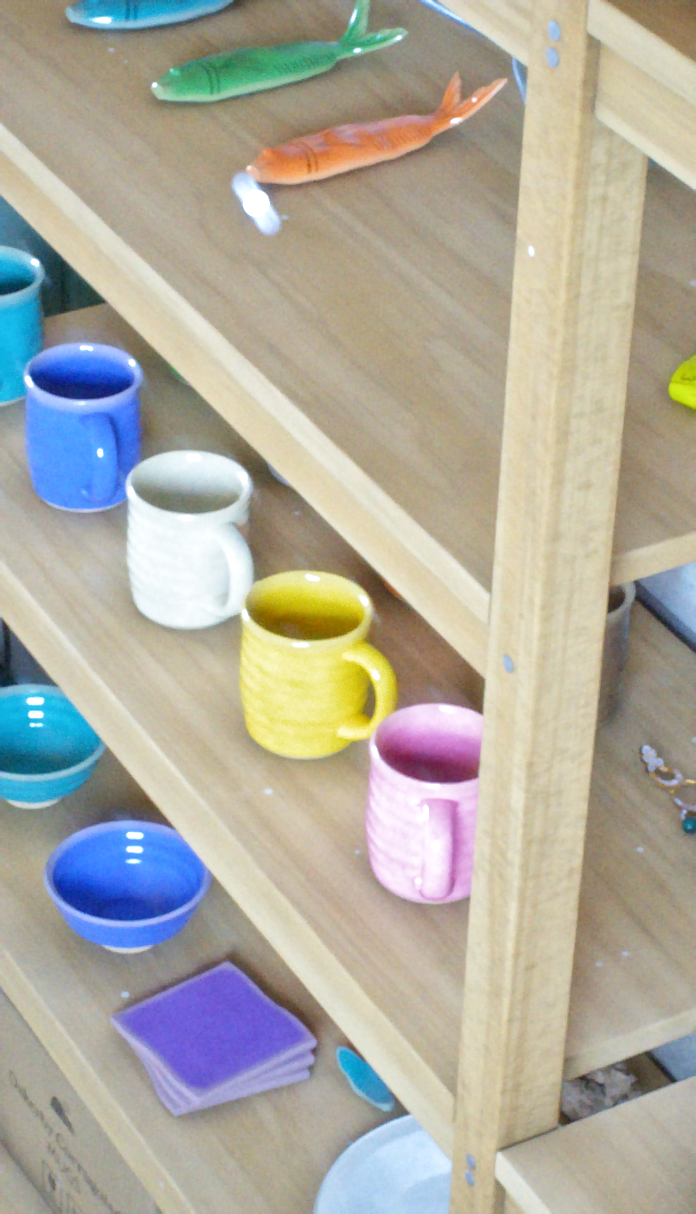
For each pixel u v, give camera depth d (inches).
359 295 69.12
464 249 70.94
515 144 75.18
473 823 70.99
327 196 72.76
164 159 73.97
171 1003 88.13
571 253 54.51
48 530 84.16
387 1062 70.46
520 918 62.74
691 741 77.63
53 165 73.55
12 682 126.89
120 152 74.19
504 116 76.35
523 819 61.31
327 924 71.69
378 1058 70.83
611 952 71.23
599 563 58.73
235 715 77.88
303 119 75.87
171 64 78.05
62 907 89.28
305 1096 86.53
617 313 55.75
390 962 70.72
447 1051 68.44
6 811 96.06
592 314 55.47
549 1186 65.27
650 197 73.24
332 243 70.97
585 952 71.20
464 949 71.15
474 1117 66.52
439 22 80.52
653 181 73.89
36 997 89.50
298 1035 87.26
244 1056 86.48
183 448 87.64
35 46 78.63
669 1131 66.68
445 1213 82.81
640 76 51.63
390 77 77.86
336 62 78.44
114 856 92.46
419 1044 68.59
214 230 71.28
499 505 58.78
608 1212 64.72
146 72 77.65
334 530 84.60
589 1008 69.70
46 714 97.66
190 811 76.73
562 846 62.26
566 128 53.39
